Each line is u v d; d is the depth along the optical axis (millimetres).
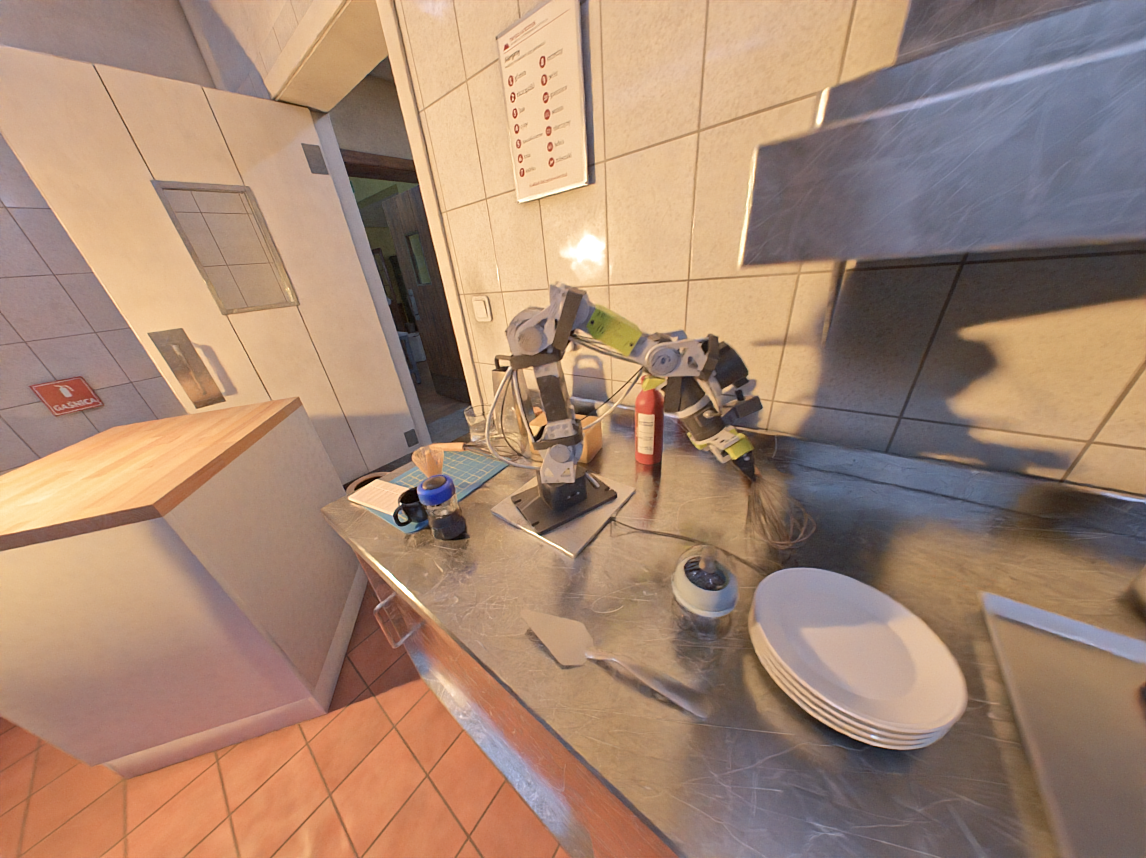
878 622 368
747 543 534
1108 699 320
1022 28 168
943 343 532
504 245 990
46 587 754
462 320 1242
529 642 429
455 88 876
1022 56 170
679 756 317
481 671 423
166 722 999
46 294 1470
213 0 1396
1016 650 363
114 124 1128
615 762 318
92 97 1087
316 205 1571
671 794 296
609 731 340
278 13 1181
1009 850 252
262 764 1054
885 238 215
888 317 558
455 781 971
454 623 463
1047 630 377
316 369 1716
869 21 452
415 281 3481
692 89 591
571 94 697
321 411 1774
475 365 1326
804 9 481
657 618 440
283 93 1365
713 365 475
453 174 998
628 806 294
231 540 922
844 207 220
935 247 204
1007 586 430
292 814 945
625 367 909
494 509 663
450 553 581
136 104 1151
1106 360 448
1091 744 294
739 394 532
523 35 706
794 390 686
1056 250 437
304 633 1133
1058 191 172
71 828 967
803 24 487
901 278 531
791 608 392
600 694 369
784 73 518
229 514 934
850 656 342
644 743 328
